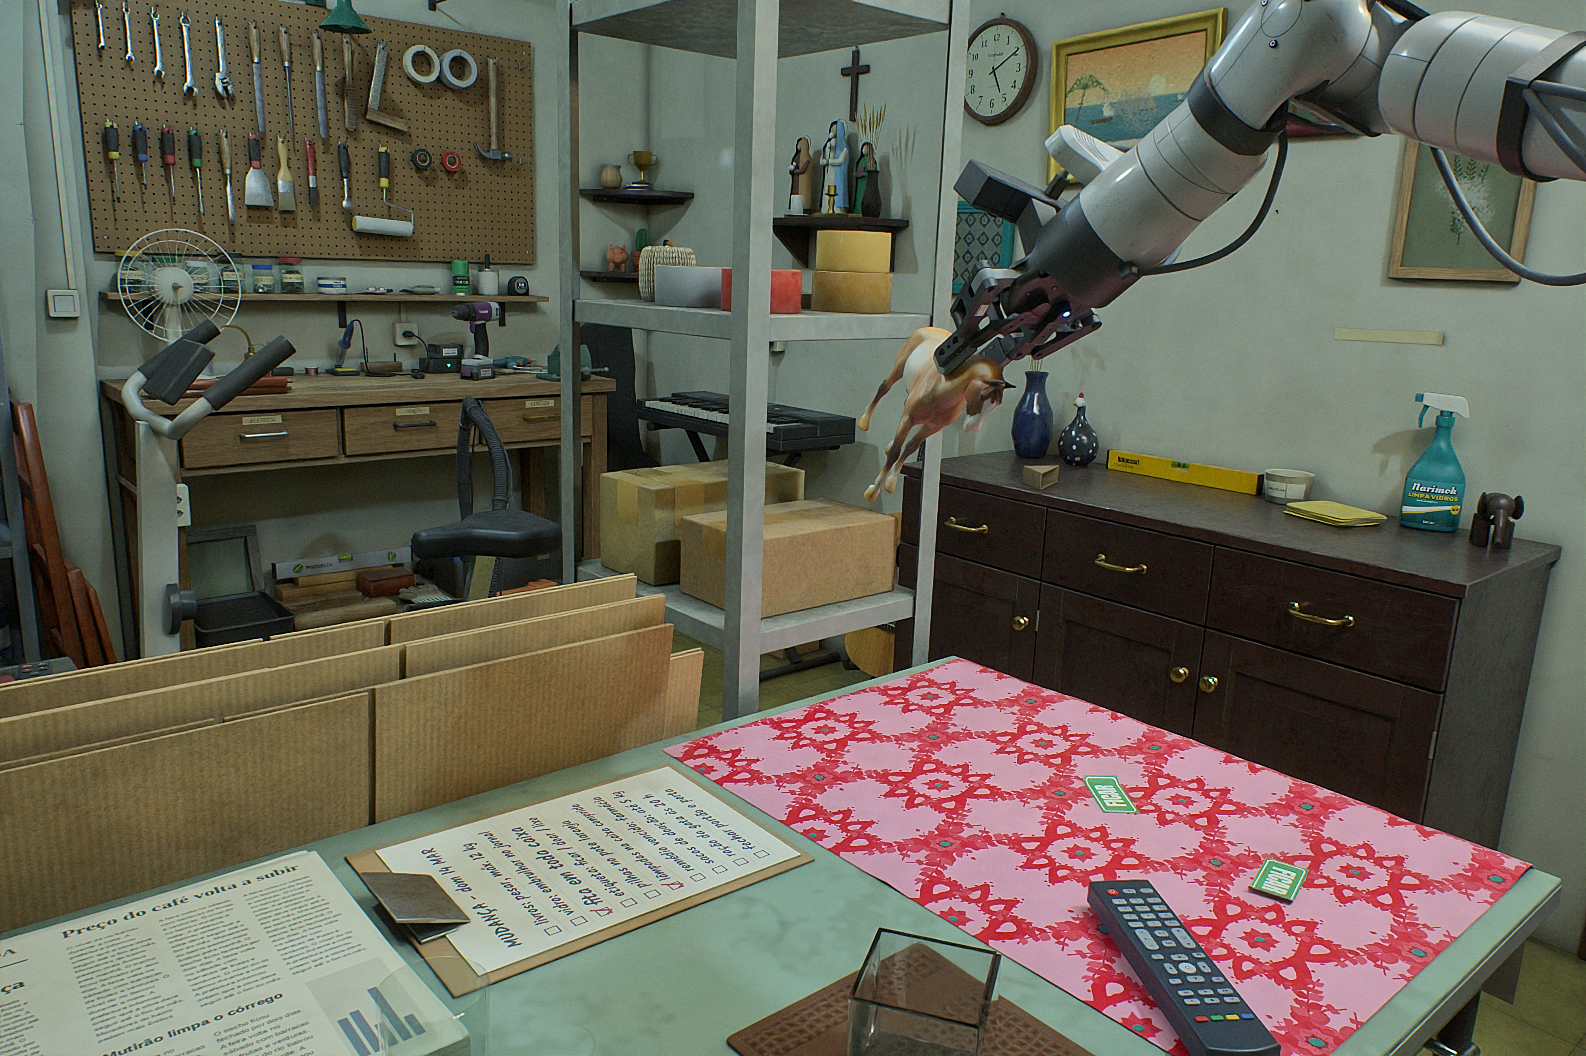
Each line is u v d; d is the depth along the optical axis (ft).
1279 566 6.932
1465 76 1.966
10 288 9.950
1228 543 7.161
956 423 10.813
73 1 9.989
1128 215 2.513
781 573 4.479
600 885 2.998
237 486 11.718
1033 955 2.775
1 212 9.805
